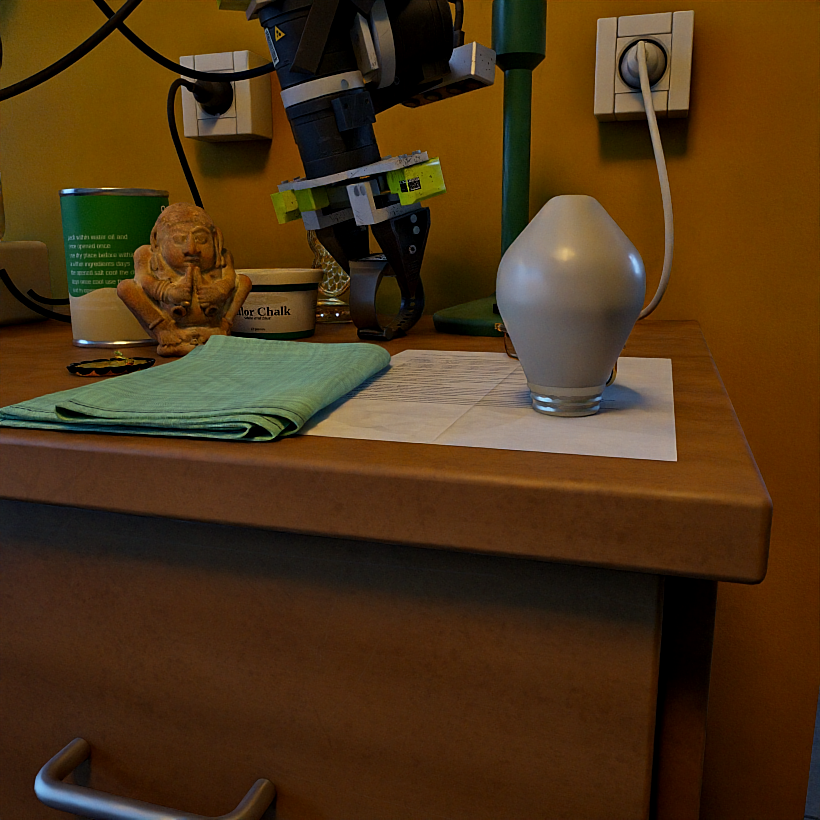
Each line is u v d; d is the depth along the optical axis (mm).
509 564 266
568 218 303
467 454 268
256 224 873
